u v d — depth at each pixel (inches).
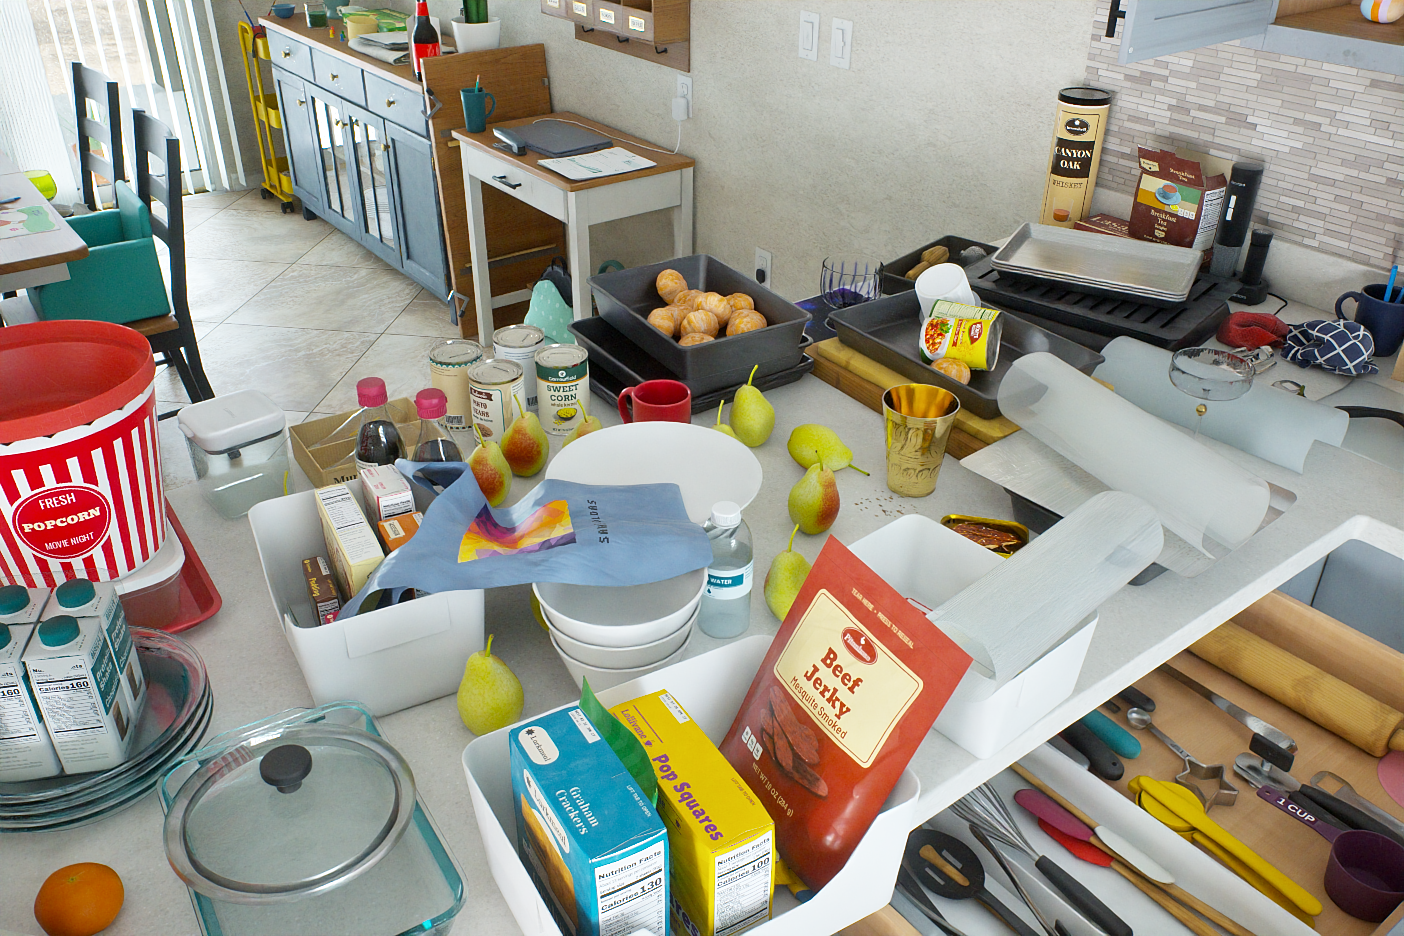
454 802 42.88
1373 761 54.40
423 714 46.86
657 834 31.71
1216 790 52.71
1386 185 78.35
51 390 50.42
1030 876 46.24
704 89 133.46
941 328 68.37
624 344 73.88
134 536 48.45
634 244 155.24
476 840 41.37
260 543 50.08
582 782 33.20
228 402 59.20
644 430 58.98
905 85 109.47
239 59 211.40
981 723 43.86
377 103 163.40
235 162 218.41
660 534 47.11
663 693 39.15
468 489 50.91
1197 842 50.12
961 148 106.48
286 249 193.95
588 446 57.63
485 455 58.21
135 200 121.07
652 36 129.65
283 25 183.39
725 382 68.42
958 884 47.47
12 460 43.42
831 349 72.66
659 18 128.99
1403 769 53.87
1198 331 78.39
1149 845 49.01
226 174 218.34
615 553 46.12
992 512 60.26
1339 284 82.30
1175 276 81.08
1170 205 86.76
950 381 65.26
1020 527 57.77
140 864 40.29
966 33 102.13
